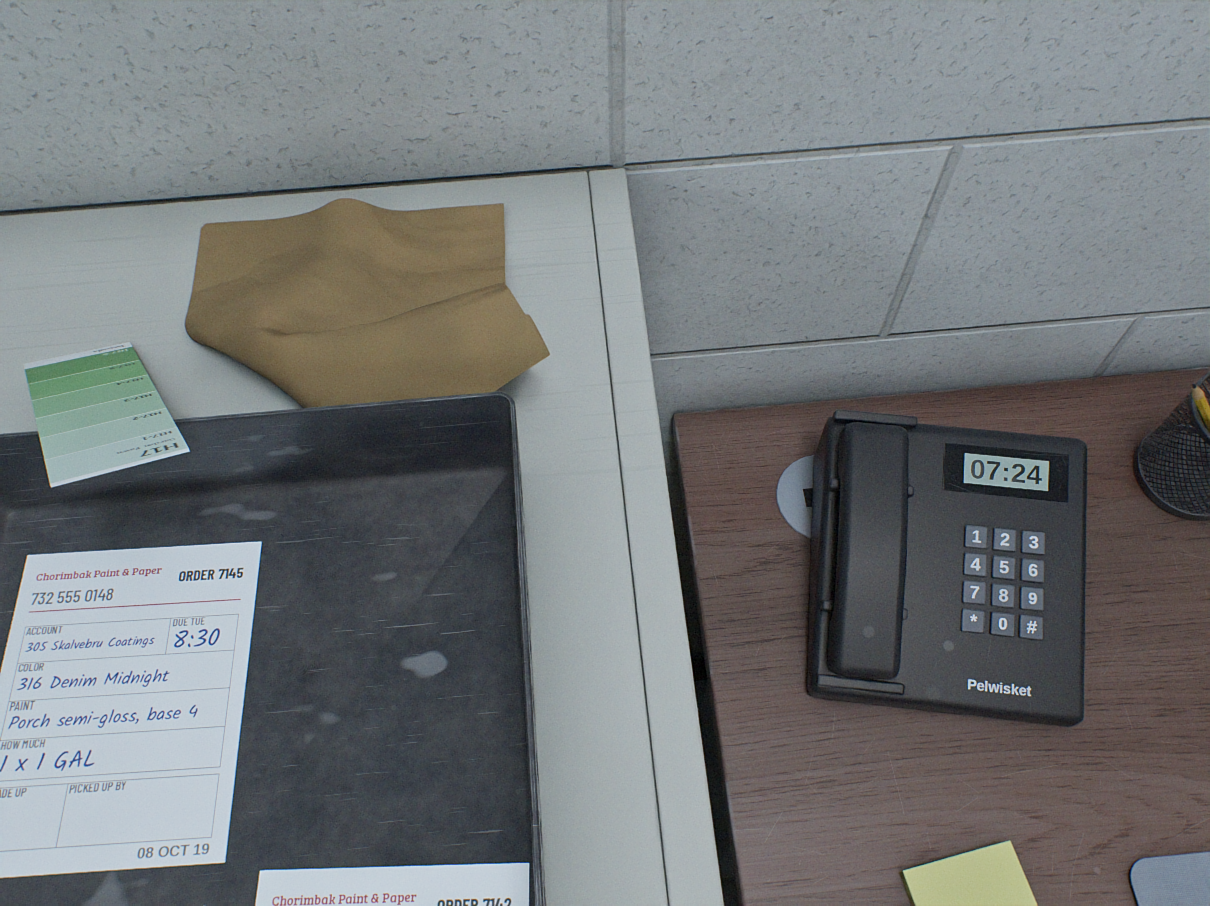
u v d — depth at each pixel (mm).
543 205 581
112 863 414
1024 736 723
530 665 393
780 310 740
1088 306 774
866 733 725
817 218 654
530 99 547
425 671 450
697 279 699
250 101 531
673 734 440
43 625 462
